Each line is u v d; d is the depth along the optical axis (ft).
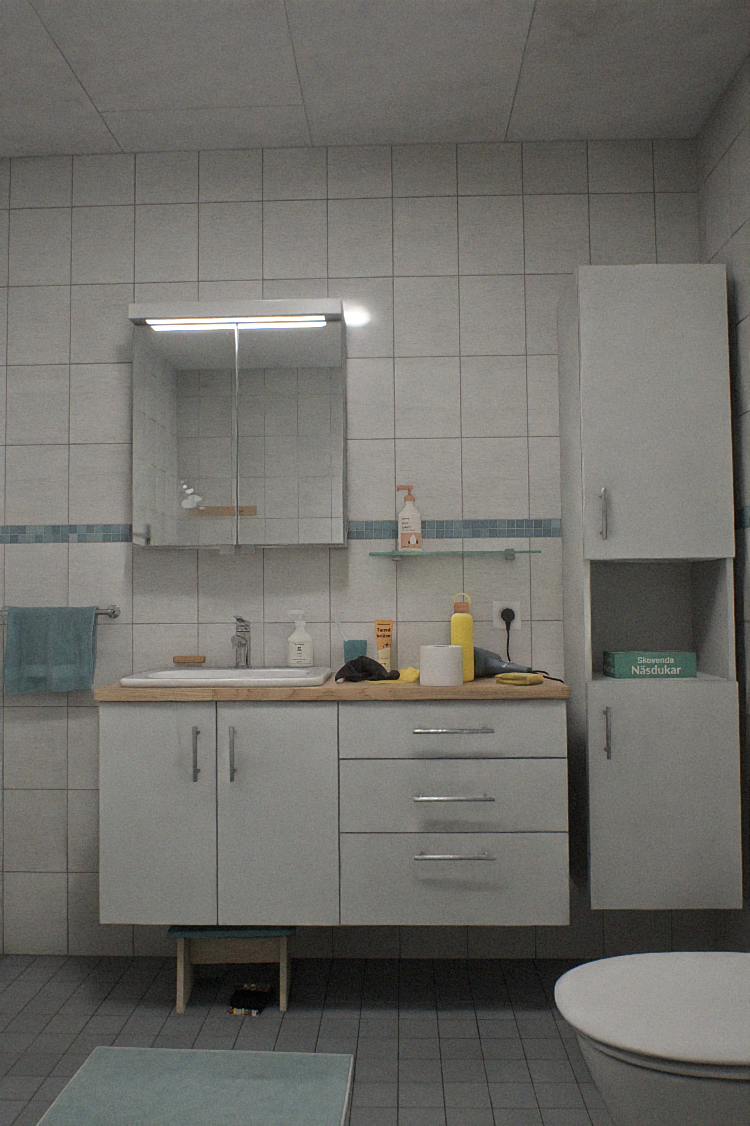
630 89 8.036
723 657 7.808
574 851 8.261
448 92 8.079
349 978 8.232
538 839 7.237
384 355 8.940
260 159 9.074
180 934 7.555
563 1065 6.636
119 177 9.119
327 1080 6.411
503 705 7.295
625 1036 4.112
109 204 9.109
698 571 8.452
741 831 7.922
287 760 7.337
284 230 9.032
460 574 8.817
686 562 8.655
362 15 6.976
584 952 8.613
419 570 8.833
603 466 7.731
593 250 8.912
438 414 8.895
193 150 9.092
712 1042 4.020
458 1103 6.148
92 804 8.845
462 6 6.875
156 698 7.351
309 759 7.331
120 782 7.377
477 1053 6.834
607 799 7.605
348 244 9.003
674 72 7.767
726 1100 3.949
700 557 7.671
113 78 7.789
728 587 7.713
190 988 7.893
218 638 8.874
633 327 7.775
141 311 8.372
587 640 7.736
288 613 8.666
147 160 9.116
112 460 8.991
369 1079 6.475
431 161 9.011
